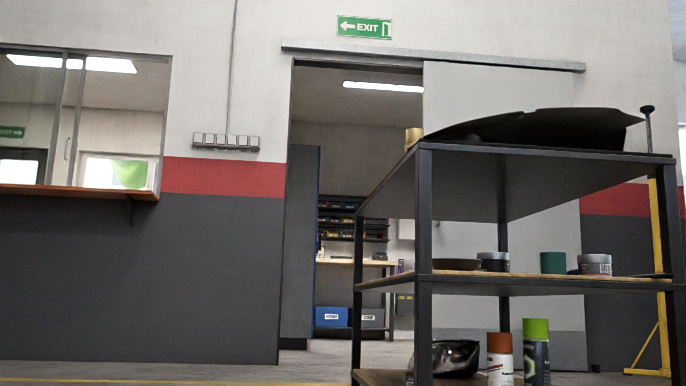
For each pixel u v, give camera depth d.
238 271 3.664
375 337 7.032
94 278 3.554
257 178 3.792
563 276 1.430
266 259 3.699
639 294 3.949
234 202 3.744
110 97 6.777
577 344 3.779
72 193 3.513
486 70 4.080
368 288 2.088
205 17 3.962
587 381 3.264
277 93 3.919
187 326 3.565
